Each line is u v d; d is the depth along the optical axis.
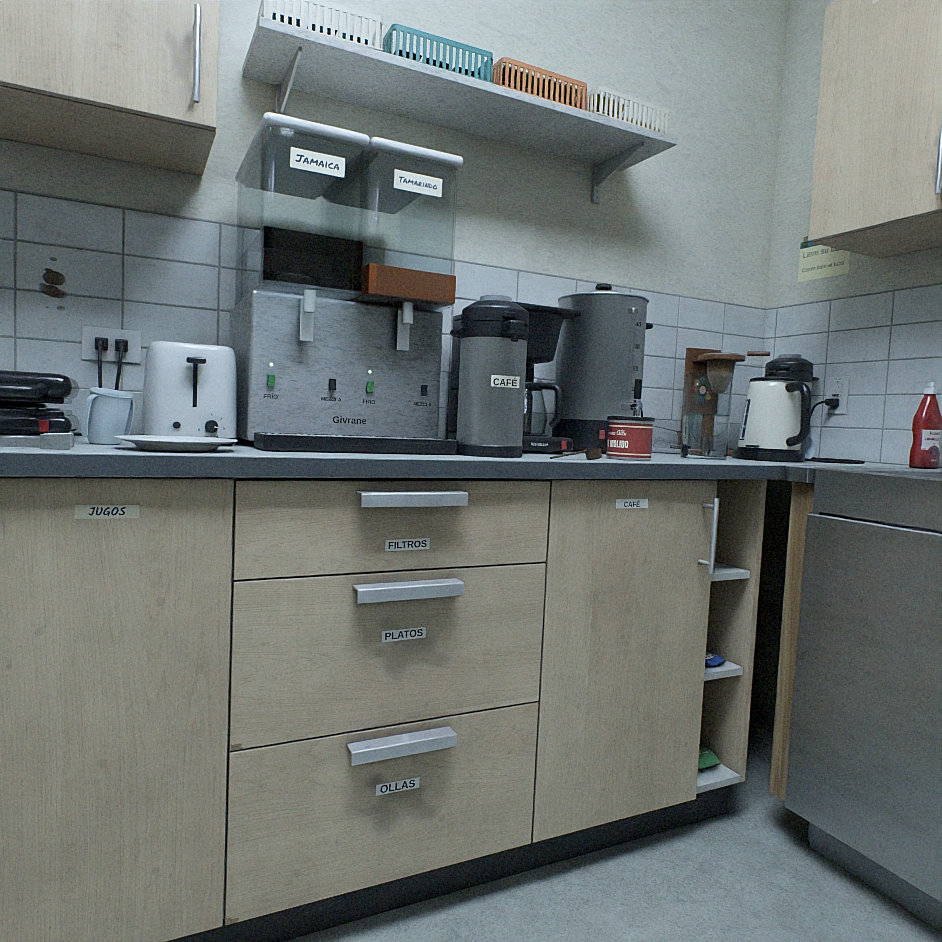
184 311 1.573
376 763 1.243
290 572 1.149
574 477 1.357
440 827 1.312
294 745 1.174
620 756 1.495
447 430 1.872
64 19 1.184
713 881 1.487
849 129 1.776
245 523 1.110
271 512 1.127
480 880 1.442
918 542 1.340
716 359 2.057
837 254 2.149
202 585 1.089
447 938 1.289
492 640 1.331
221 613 1.105
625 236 2.104
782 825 1.712
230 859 1.141
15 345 1.438
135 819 1.072
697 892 1.449
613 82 2.042
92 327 1.490
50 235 1.448
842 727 1.477
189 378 1.266
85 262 1.480
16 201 1.419
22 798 1.002
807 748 1.552
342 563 1.187
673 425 2.222
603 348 1.732
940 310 1.869
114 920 1.069
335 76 1.570
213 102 1.296
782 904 1.424
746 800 1.820
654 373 2.186
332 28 1.443
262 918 1.242
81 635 1.019
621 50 2.046
